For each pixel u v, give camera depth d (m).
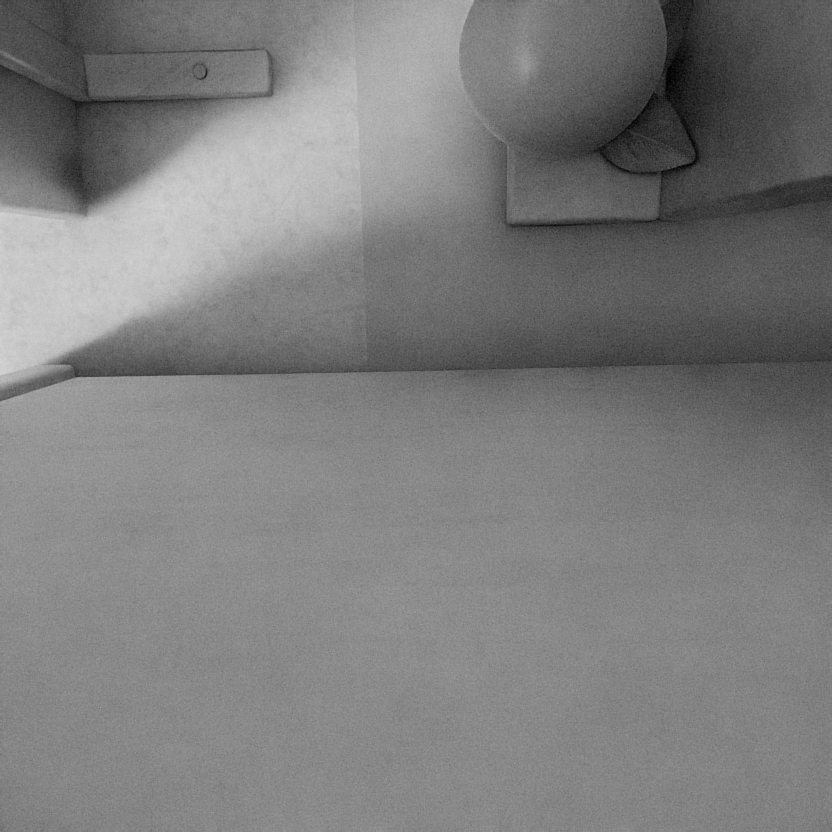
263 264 0.447
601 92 0.323
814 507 0.186
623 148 0.395
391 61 0.421
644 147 0.389
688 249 0.440
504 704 0.106
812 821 0.083
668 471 0.220
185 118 0.430
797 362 0.441
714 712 0.103
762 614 0.131
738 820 0.083
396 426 0.291
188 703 0.108
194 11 0.418
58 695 0.111
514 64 0.322
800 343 0.450
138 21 0.420
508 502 0.194
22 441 0.282
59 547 0.171
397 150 0.431
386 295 0.449
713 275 0.442
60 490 0.216
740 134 0.315
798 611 0.131
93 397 0.379
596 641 0.122
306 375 0.441
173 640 0.126
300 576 0.151
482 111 0.354
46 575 0.155
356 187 0.436
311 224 0.441
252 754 0.096
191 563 0.159
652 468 0.223
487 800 0.087
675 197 0.395
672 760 0.093
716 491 0.200
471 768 0.092
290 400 0.356
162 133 0.432
